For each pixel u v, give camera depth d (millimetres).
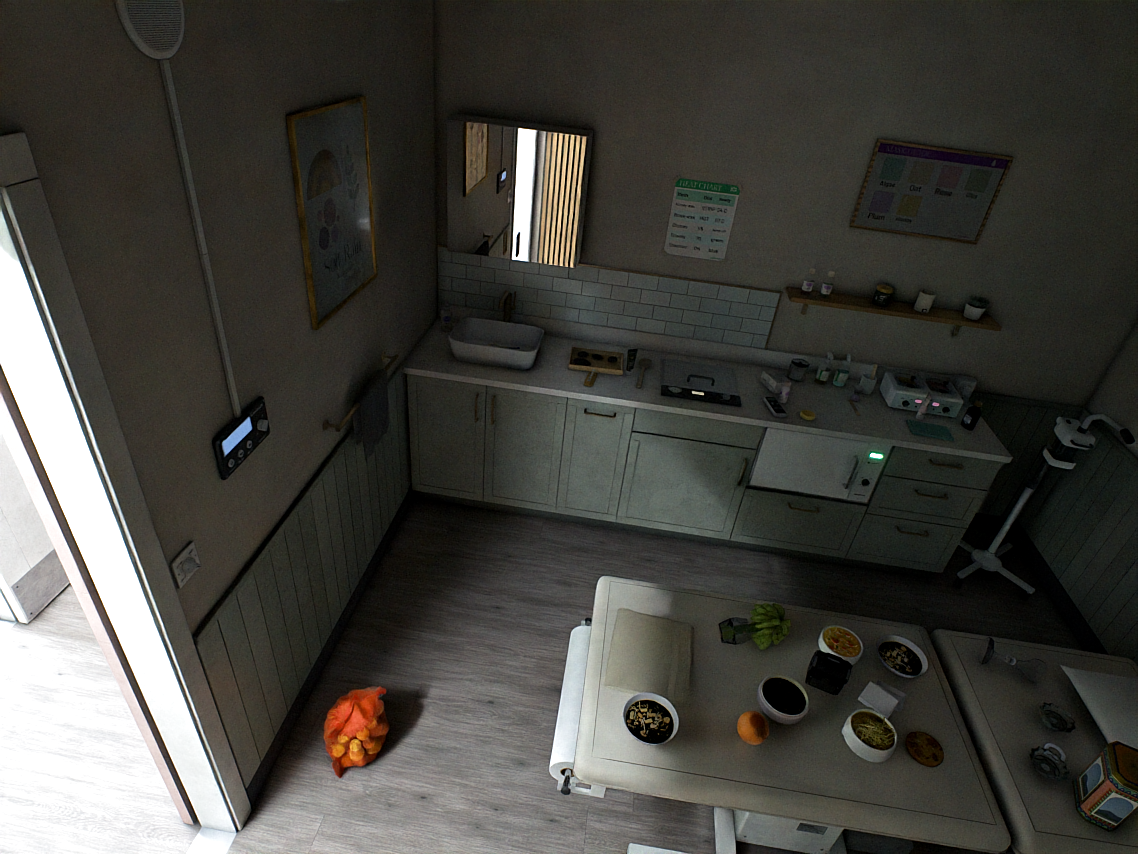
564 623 2966
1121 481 3037
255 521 1946
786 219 3058
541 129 2835
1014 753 1826
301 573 2297
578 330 3478
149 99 1285
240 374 1753
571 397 3032
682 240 3168
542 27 2766
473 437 3245
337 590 2661
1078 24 2521
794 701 1841
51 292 1118
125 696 1732
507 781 2339
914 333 3270
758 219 3074
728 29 2685
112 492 1337
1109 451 3139
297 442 2140
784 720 1791
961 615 3239
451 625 2895
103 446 1290
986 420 3463
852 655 1996
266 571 2041
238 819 2083
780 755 1757
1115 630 2940
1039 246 2975
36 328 1128
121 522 1383
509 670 2730
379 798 2246
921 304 3085
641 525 3405
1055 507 3461
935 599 3317
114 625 1570
